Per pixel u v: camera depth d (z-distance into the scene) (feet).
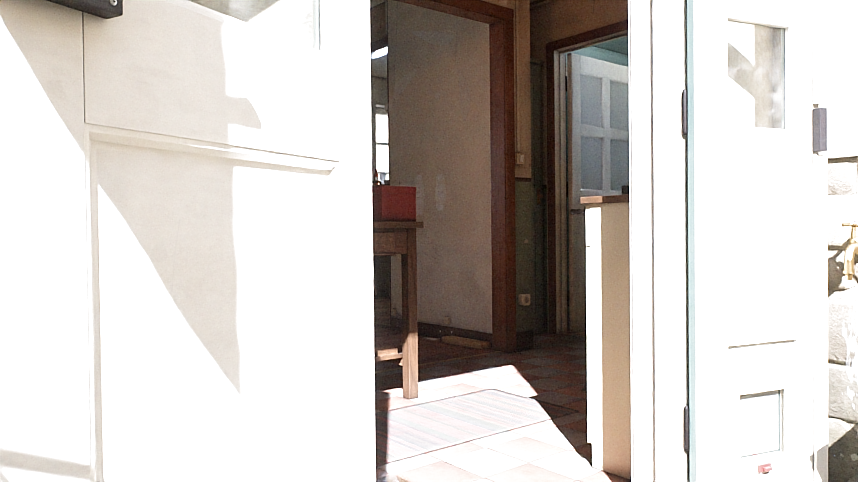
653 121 5.779
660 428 5.732
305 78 2.945
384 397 10.053
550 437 8.030
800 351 5.861
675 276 5.644
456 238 15.049
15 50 1.820
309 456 3.004
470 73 14.588
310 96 2.977
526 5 13.898
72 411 1.964
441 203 15.432
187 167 2.397
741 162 5.574
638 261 5.921
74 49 1.974
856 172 6.063
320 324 3.085
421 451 7.509
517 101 13.702
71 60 1.965
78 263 1.983
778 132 5.745
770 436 6.585
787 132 5.790
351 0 3.268
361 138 3.343
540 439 7.957
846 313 6.128
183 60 2.338
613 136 17.060
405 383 9.975
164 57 2.265
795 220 5.831
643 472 5.920
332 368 3.176
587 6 15.057
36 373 1.869
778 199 5.790
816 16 5.845
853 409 6.096
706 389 5.450
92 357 2.032
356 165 3.302
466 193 14.760
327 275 3.151
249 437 2.662
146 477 2.226
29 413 1.851
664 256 5.683
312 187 3.037
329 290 3.162
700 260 5.428
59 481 1.928
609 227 6.780
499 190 13.655
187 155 2.400
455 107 14.994
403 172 16.555
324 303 3.123
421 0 12.301
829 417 6.273
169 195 2.314
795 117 5.818
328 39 3.154
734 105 6.113
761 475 5.695
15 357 1.817
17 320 1.822
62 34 1.940
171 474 2.318
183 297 2.367
